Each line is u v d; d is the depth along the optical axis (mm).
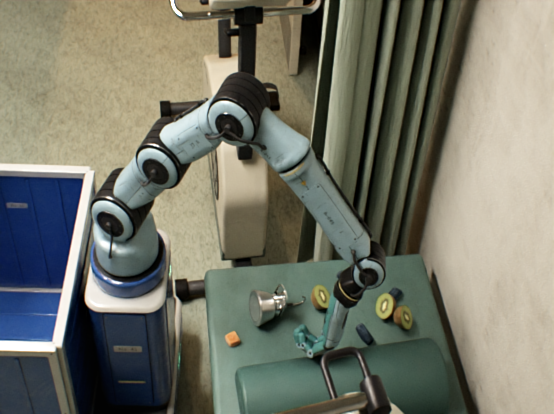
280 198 3210
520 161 1675
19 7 3918
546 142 1554
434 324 2090
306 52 3815
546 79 1541
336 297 1823
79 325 2141
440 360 1906
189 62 3721
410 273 2192
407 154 2130
